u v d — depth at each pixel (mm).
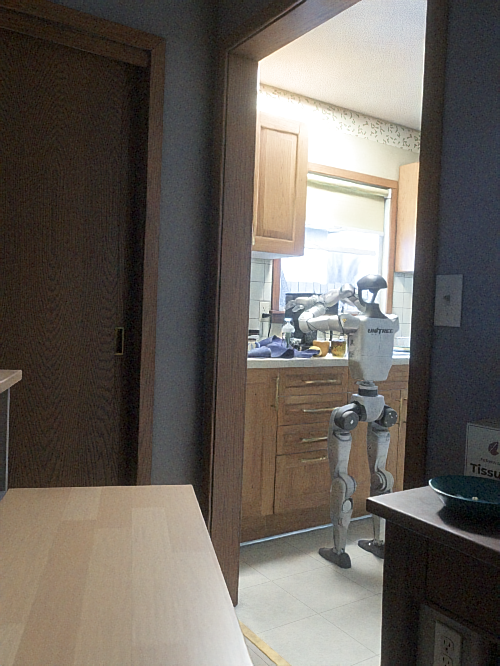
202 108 2155
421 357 1333
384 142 3916
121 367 2101
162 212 2088
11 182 1864
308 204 3617
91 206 2010
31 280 1913
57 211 1948
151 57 2021
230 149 2114
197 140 2150
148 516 993
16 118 1863
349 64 3059
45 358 1951
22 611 672
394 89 3372
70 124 1957
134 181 2090
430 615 1321
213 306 2132
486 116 1218
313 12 1789
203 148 2165
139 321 2061
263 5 1913
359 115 3780
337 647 1986
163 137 2076
